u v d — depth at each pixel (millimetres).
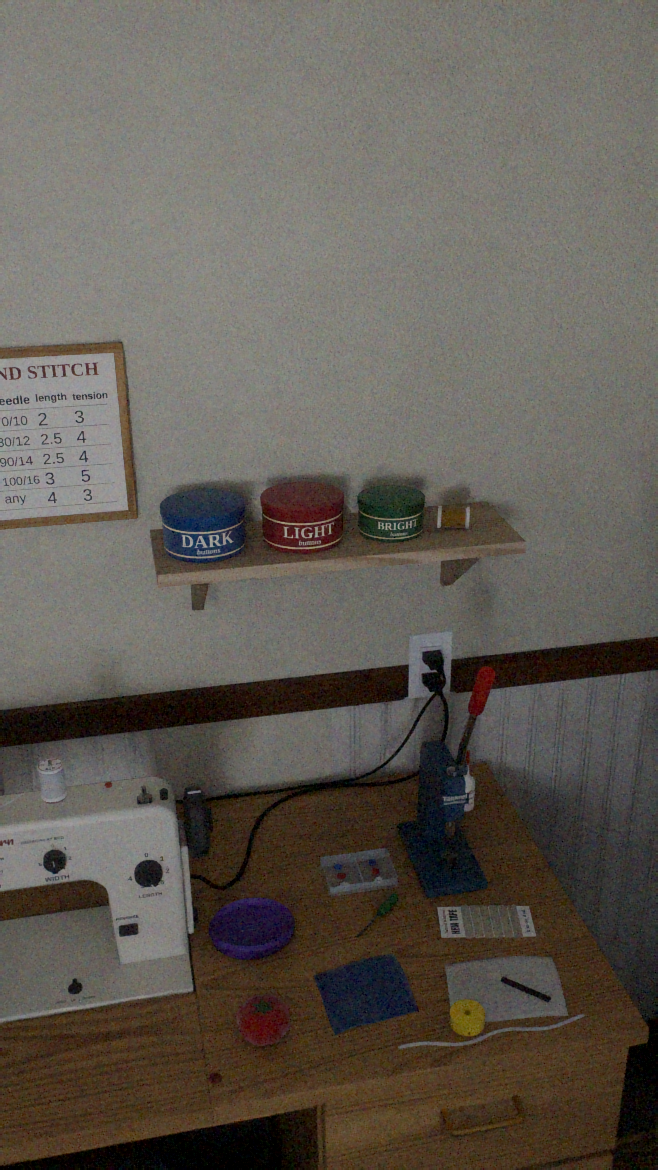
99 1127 1182
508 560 1685
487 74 1390
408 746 1788
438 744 1555
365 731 1758
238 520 1437
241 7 1301
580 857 1966
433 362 1530
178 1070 1250
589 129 1445
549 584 1718
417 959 1406
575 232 1497
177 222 1384
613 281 1537
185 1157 1876
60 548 1526
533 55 1392
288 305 1456
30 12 1258
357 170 1404
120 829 1308
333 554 1452
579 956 1408
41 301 1388
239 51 1319
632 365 1596
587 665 1782
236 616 1626
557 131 1437
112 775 1692
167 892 1360
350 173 1404
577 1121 1359
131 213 1368
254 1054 1269
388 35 1347
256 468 1539
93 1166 1987
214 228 1396
